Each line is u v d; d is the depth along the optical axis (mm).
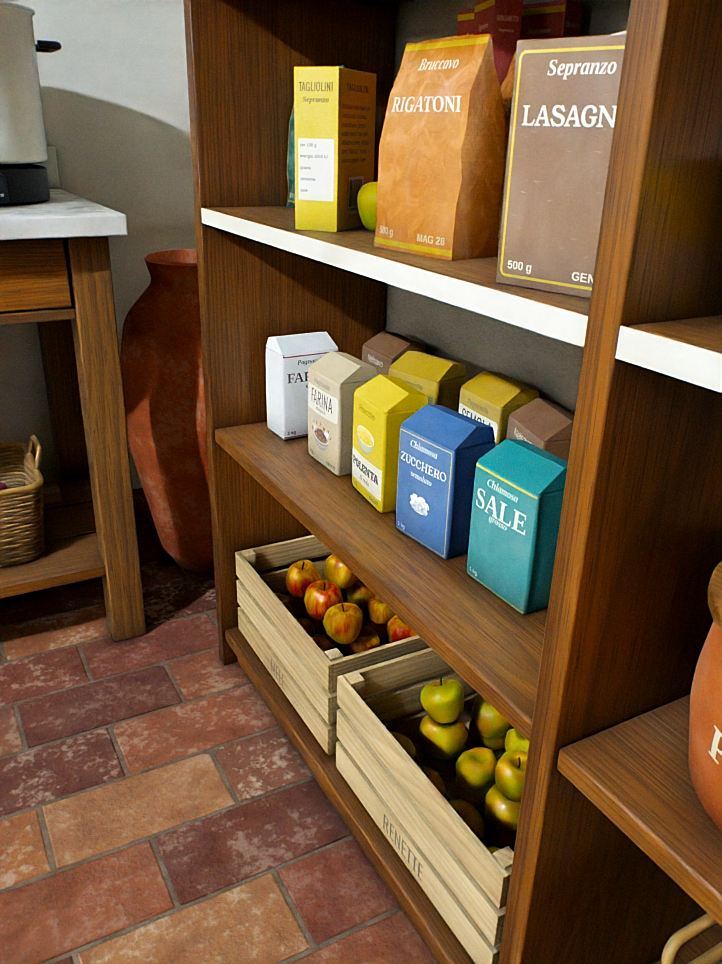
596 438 605
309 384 1294
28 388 2019
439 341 1407
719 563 672
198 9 1197
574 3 959
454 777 1257
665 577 707
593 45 597
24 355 1986
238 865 1216
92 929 1113
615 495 634
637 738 734
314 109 985
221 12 1214
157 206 2009
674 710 772
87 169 1902
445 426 1005
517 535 889
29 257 1379
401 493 1071
